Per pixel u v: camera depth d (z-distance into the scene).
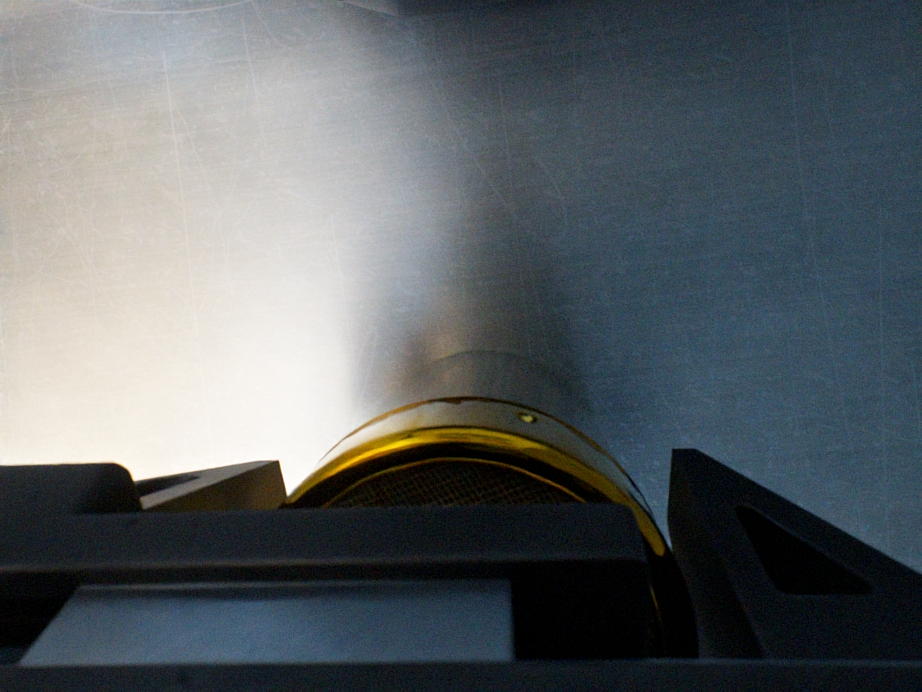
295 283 0.179
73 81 0.177
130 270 0.182
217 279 0.180
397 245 0.176
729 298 0.171
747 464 0.176
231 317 0.181
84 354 0.186
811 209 0.167
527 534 0.057
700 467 0.106
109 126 0.178
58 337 0.186
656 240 0.171
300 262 0.178
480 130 0.171
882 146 0.164
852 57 0.162
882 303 0.169
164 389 0.185
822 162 0.166
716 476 0.103
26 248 0.183
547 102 0.169
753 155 0.167
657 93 0.167
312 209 0.176
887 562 0.084
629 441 0.177
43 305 0.185
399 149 0.173
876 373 0.171
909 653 0.071
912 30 0.161
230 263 0.180
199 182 0.178
